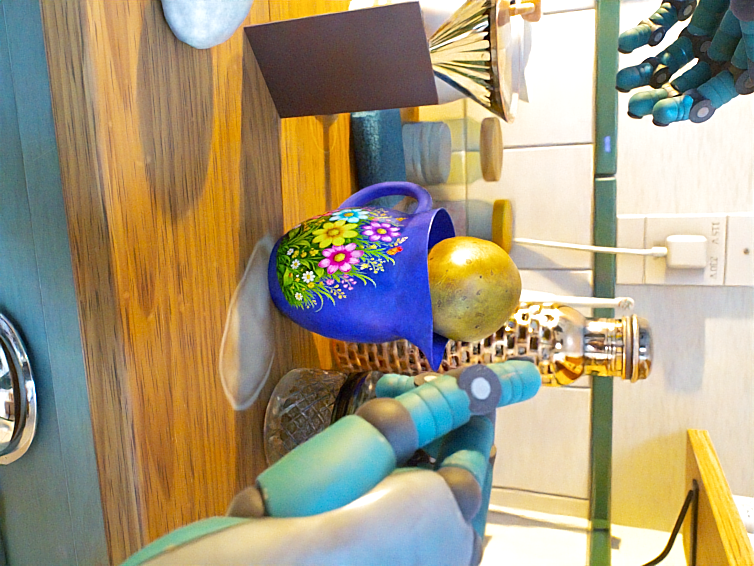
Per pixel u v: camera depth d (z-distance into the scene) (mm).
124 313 306
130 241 309
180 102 344
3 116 343
